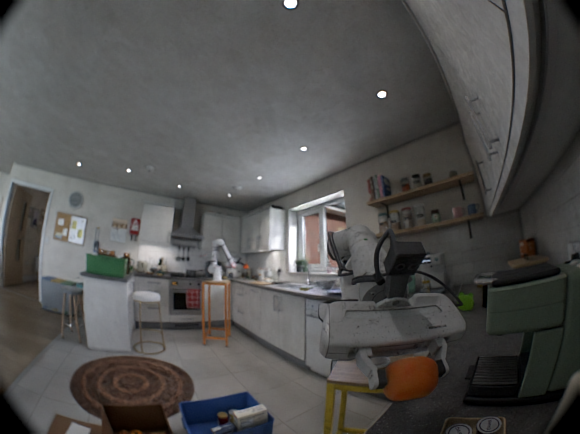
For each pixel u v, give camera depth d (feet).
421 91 3.799
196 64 3.271
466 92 1.624
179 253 11.028
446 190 4.813
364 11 2.211
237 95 4.314
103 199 8.535
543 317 0.316
